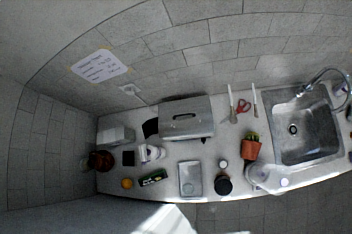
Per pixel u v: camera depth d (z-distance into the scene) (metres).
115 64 0.454
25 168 0.406
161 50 0.414
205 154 0.682
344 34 0.220
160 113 0.628
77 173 0.713
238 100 0.702
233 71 0.540
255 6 0.240
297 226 0.900
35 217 0.305
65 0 0.191
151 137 0.802
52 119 0.610
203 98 0.584
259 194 0.536
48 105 0.590
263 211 1.118
